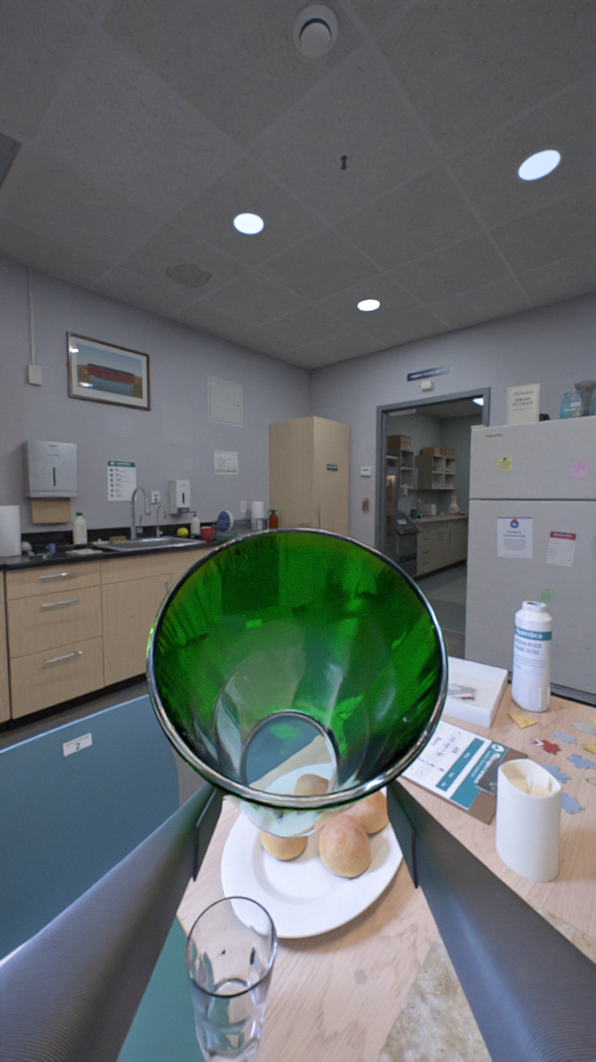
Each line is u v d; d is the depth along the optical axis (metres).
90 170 1.768
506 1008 0.056
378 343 3.775
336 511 4.062
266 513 4.158
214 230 2.167
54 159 1.710
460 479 7.273
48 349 2.605
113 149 1.660
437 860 0.088
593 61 1.325
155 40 1.263
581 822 0.612
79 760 0.769
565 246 2.308
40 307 2.561
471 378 3.388
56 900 0.705
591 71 1.356
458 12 1.191
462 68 1.347
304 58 1.316
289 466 3.964
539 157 1.693
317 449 3.788
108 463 2.921
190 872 0.097
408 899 0.496
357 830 0.541
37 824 0.705
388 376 3.906
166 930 0.080
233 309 3.086
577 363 2.893
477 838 0.584
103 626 2.343
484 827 0.603
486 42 1.269
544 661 0.909
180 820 0.103
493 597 2.626
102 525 2.913
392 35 1.250
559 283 2.709
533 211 2.024
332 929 0.444
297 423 3.866
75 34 1.247
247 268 2.532
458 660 1.128
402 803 0.115
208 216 2.059
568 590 2.345
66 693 2.207
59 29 1.234
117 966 0.062
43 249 2.335
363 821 0.578
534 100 1.456
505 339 3.200
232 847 0.548
